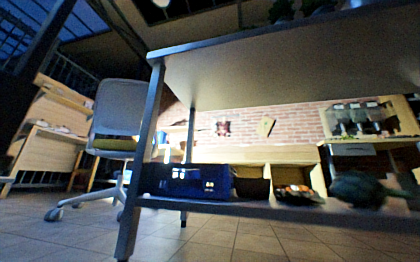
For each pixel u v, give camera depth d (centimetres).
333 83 73.1
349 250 59.1
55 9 41.9
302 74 67.9
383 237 75.7
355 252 57.5
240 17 308.4
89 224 78.7
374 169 200.2
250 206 36.7
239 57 59.9
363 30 47.7
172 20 368.8
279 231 79.0
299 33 49.4
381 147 189.3
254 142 254.7
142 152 50.0
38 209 107.4
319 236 73.7
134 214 44.2
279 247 59.4
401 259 53.3
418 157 178.6
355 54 56.5
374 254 56.5
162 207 42.3
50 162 214.0
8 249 50.0
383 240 71.5
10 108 31.9
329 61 60.2
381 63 60.2
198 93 85.9
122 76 588.9
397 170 187.3
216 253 52.6
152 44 442.8
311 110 248.6
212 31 397.3
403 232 28.5
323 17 46.2
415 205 37.9
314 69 64.7
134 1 336.7
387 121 215.1
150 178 50.4
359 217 30.8
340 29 47.6
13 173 150.1
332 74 67.2
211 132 282.6
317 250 58.0
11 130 31.9
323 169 215.3
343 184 38.9
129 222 42.8
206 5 339.7
